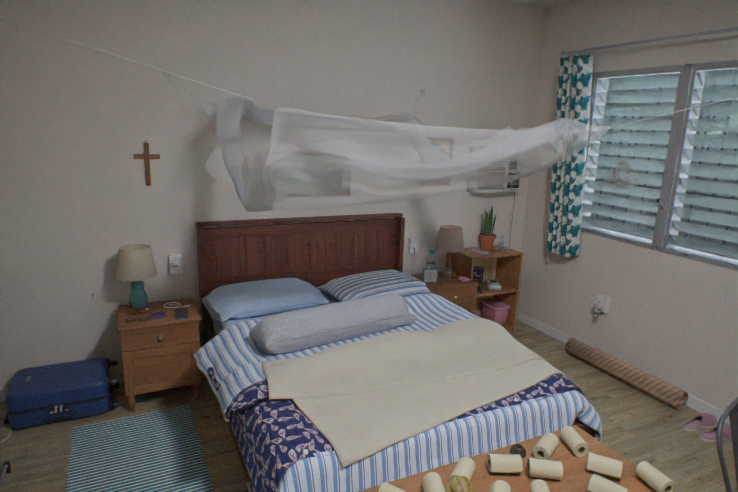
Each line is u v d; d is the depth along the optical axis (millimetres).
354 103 3594
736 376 2996
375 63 3596
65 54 2795
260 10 3186
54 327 3074
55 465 2498
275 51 3281
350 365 2353
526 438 2161
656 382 3307
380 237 3874
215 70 3149
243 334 2627
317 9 3337
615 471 1840
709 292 3108
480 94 4038
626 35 3497
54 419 2790
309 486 1750
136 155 3049
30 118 2790
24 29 2692
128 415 2945
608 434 2934
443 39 3787
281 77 3334
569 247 3941
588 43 3785
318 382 2220
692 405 3241
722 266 3028
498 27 3973
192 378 3070
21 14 2672
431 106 3869
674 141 3245
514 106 4209
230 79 3199
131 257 2918
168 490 2352
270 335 2411
